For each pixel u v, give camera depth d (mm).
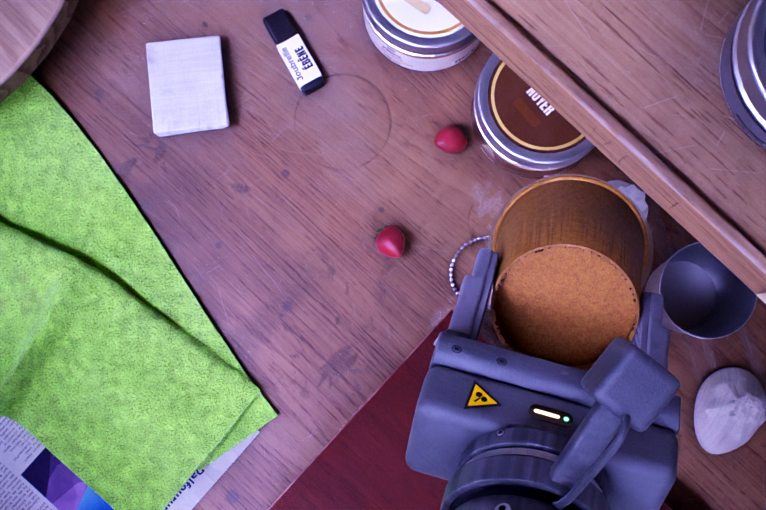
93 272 748
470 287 478
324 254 773
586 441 357
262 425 754
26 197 771
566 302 493
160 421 741
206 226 775
